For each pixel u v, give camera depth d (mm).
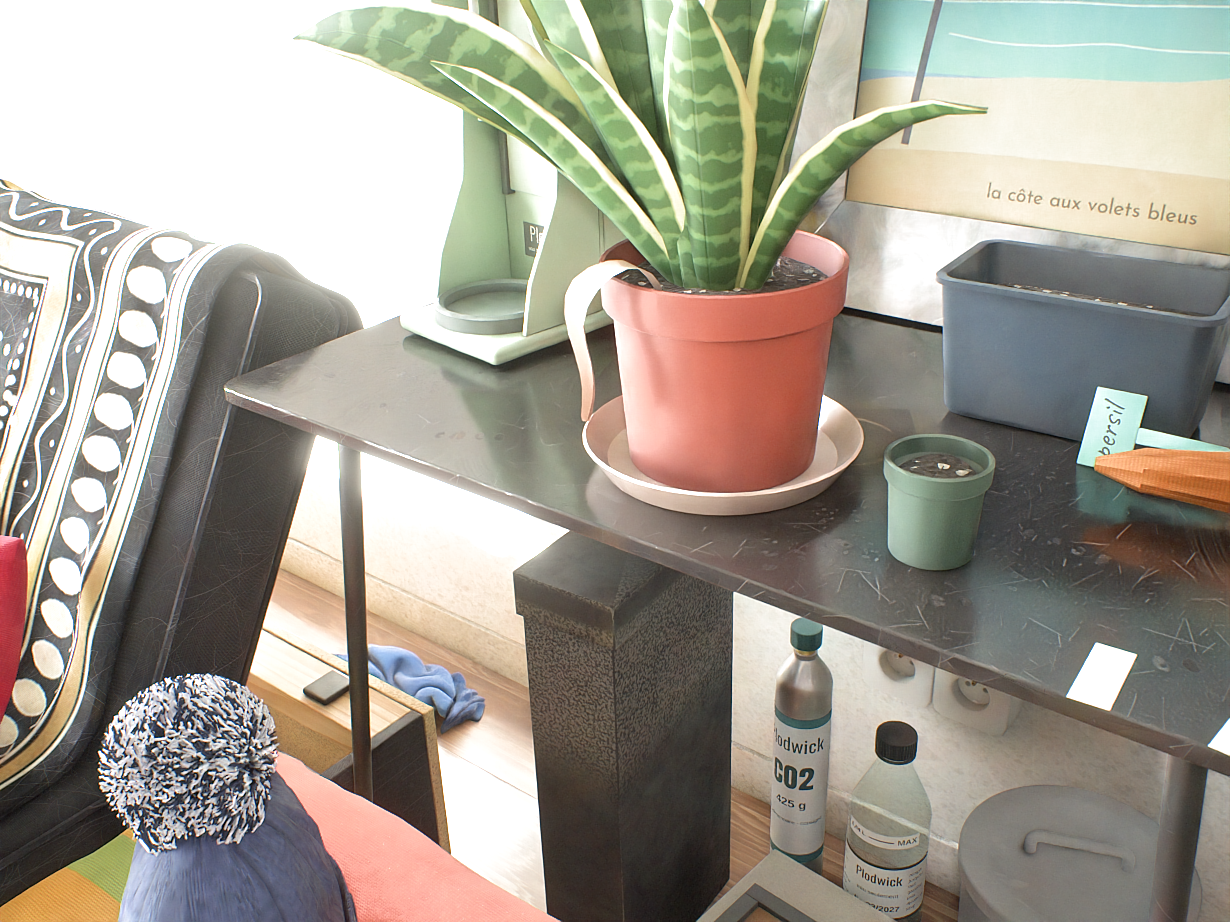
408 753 1307
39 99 2002
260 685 1389
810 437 741
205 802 564
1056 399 779
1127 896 1011
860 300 1020
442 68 682
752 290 708
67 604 1070
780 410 707
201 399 1011
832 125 1005
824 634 1352
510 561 1664
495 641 1741
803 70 669
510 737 1637
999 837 1077
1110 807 1107
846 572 655
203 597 1017
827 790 1428
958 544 645
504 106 684
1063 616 610
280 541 1075
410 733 1301
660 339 690
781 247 687
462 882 806
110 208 1988
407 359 964
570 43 672
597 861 1169
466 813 1508
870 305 1015
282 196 1681
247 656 1080
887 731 1202
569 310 702
